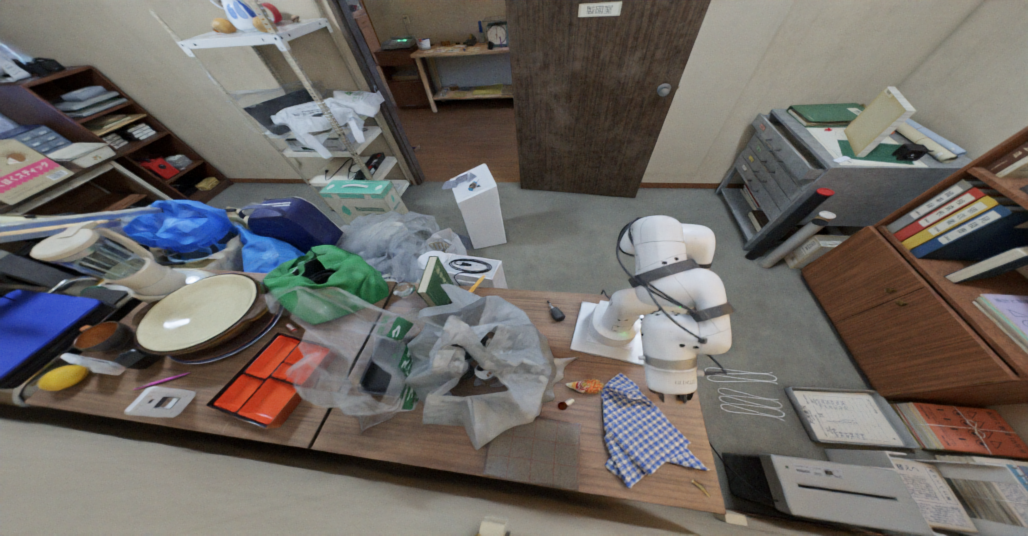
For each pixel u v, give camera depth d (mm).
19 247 2148
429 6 3331
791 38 1537
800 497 887
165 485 520
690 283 483
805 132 1586
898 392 1225
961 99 1388
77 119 2093
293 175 2906
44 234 1201
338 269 1056
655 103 1753
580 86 1768
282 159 2734
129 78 2194
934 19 1412
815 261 1671
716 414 1335
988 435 1139
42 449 648
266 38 1442
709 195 2378
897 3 1380
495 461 716
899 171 1339
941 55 1477
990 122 1286
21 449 625
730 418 1321
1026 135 967
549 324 967
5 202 1760
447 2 3280
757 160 1893
